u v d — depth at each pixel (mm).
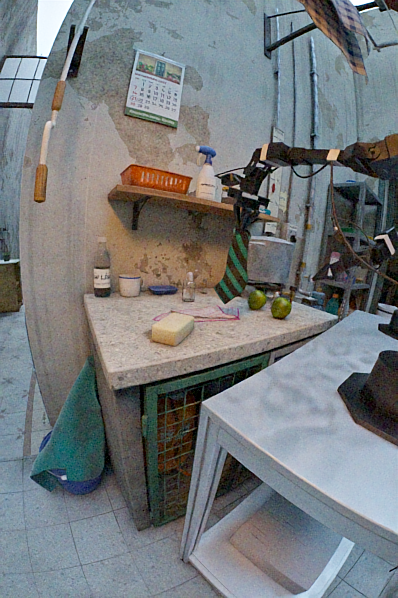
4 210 2883
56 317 796
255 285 922
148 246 926
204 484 325
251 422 268
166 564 495
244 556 462
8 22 763
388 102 1262
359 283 1710
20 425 1003
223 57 798
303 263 1498
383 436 220
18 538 424
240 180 566
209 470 310
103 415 729
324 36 1088
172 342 474
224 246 1139
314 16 241
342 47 306
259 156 478
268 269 881
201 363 473
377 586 258
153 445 475
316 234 1579
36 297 735
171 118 793
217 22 695
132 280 820
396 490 140
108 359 397
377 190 1628
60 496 685
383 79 1193
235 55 822
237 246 614
